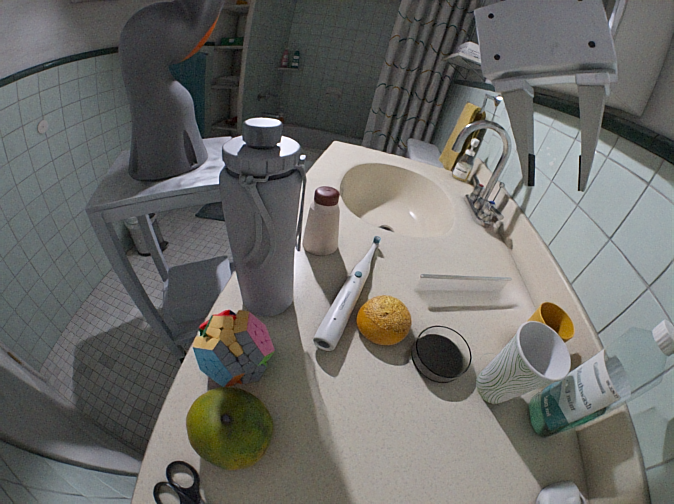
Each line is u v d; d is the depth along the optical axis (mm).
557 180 465
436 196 807
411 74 1440
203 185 499
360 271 379
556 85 412
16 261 365
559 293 396
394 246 487
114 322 842
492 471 212
